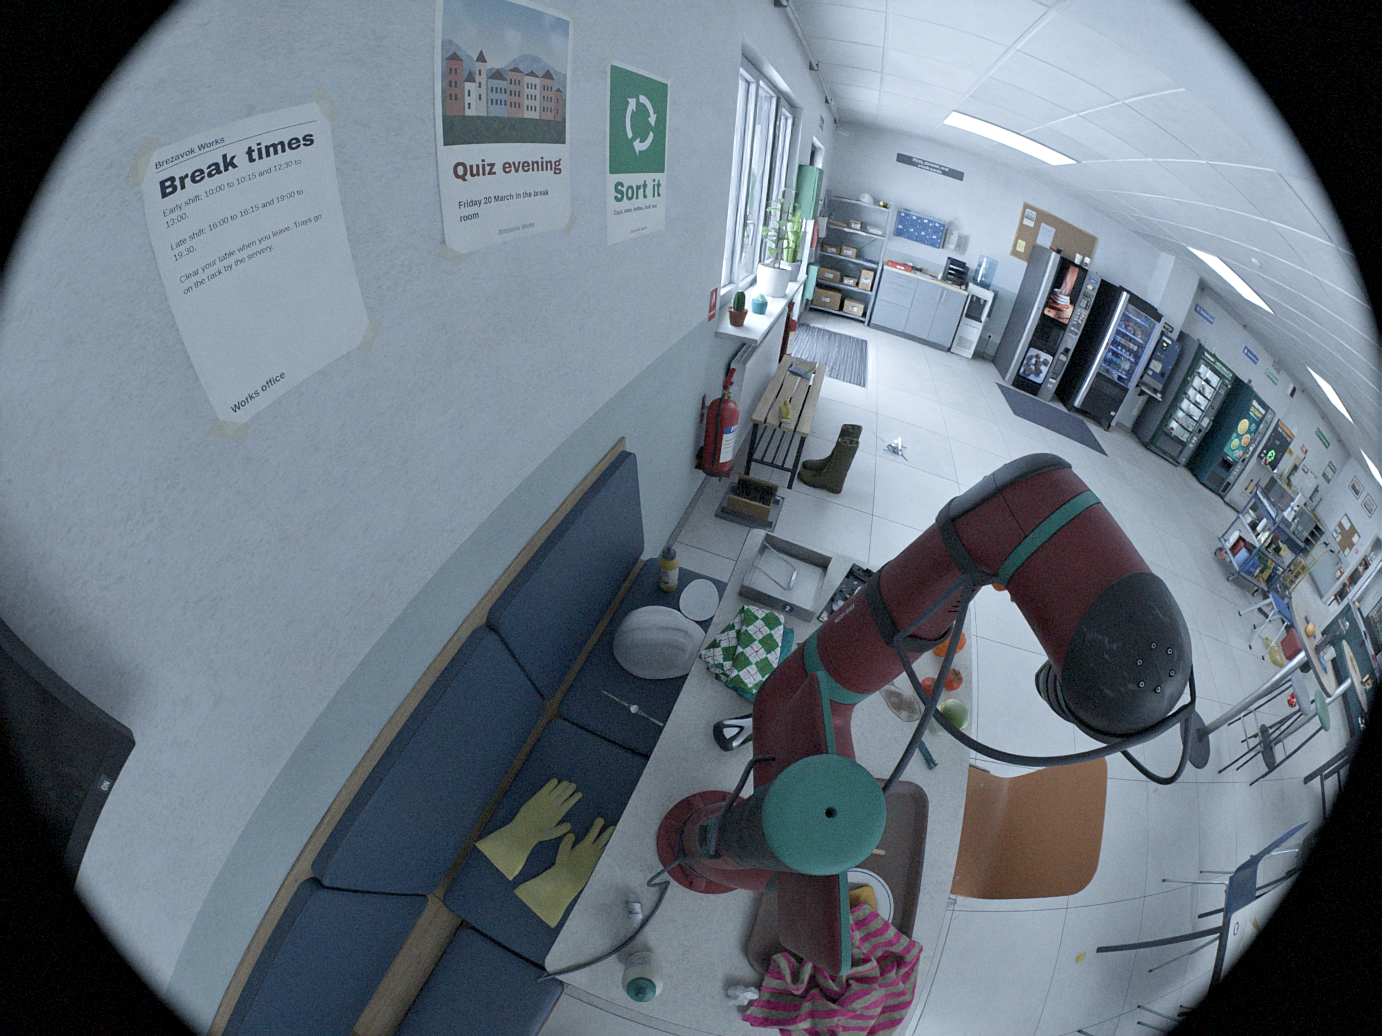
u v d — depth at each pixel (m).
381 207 0.329
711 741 0.780
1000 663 1.641
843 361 4.009
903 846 0.594
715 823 0.349
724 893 0.554
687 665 1.181
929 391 3.719
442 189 0.390
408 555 0.567
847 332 4.715
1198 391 2.654
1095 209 2.726
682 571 1.455
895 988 0.351
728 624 0.983
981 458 2.924
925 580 0.316
